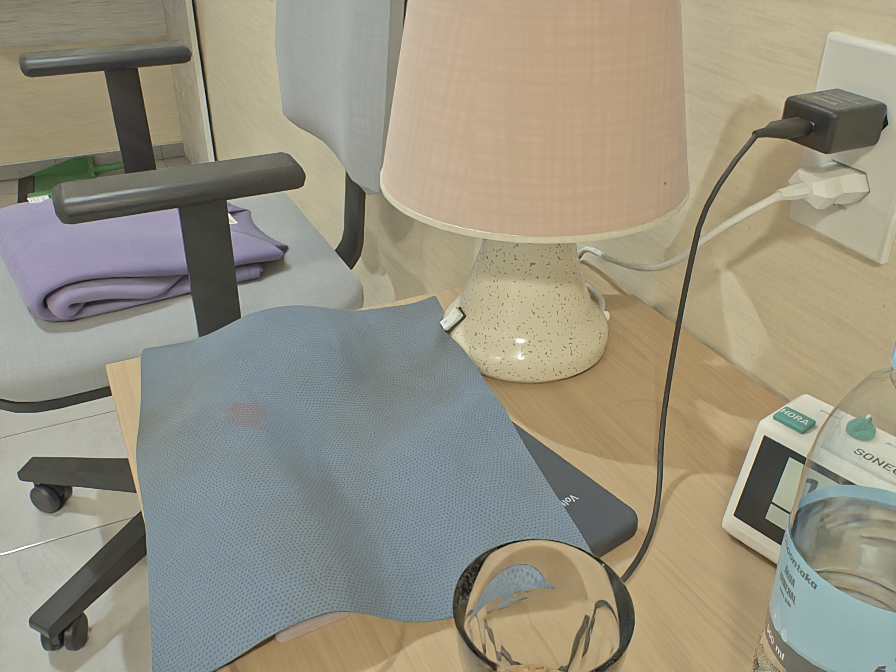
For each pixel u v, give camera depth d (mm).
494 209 516
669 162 538
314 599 419
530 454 533
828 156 536
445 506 501
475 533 483
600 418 592
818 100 492
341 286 1081
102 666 1163
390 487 522
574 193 509
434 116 520
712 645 432
